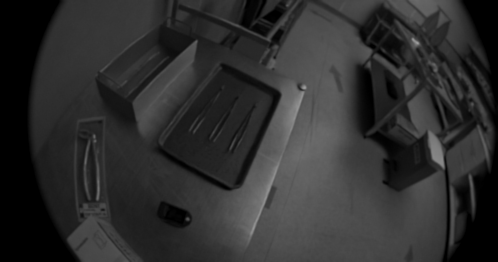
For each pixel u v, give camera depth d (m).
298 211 1.313
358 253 1.234
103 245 0.184
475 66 2.396
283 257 1.103
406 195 1.703
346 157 1.704
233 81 0.543
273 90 0.558
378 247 1.300
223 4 1.381
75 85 0.479
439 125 2.933
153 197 0.332
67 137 0.308
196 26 1.201
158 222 0.310
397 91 2.348
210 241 0.324
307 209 1.339
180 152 0.396
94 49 0.502
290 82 0.618
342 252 1.214
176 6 0.748
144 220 0.302
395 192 1.675
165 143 0.395
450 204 1.799
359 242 1.291
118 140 0.361
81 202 0.260
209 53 0.578
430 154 1.283
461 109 2.691
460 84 2.197
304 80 2.068
